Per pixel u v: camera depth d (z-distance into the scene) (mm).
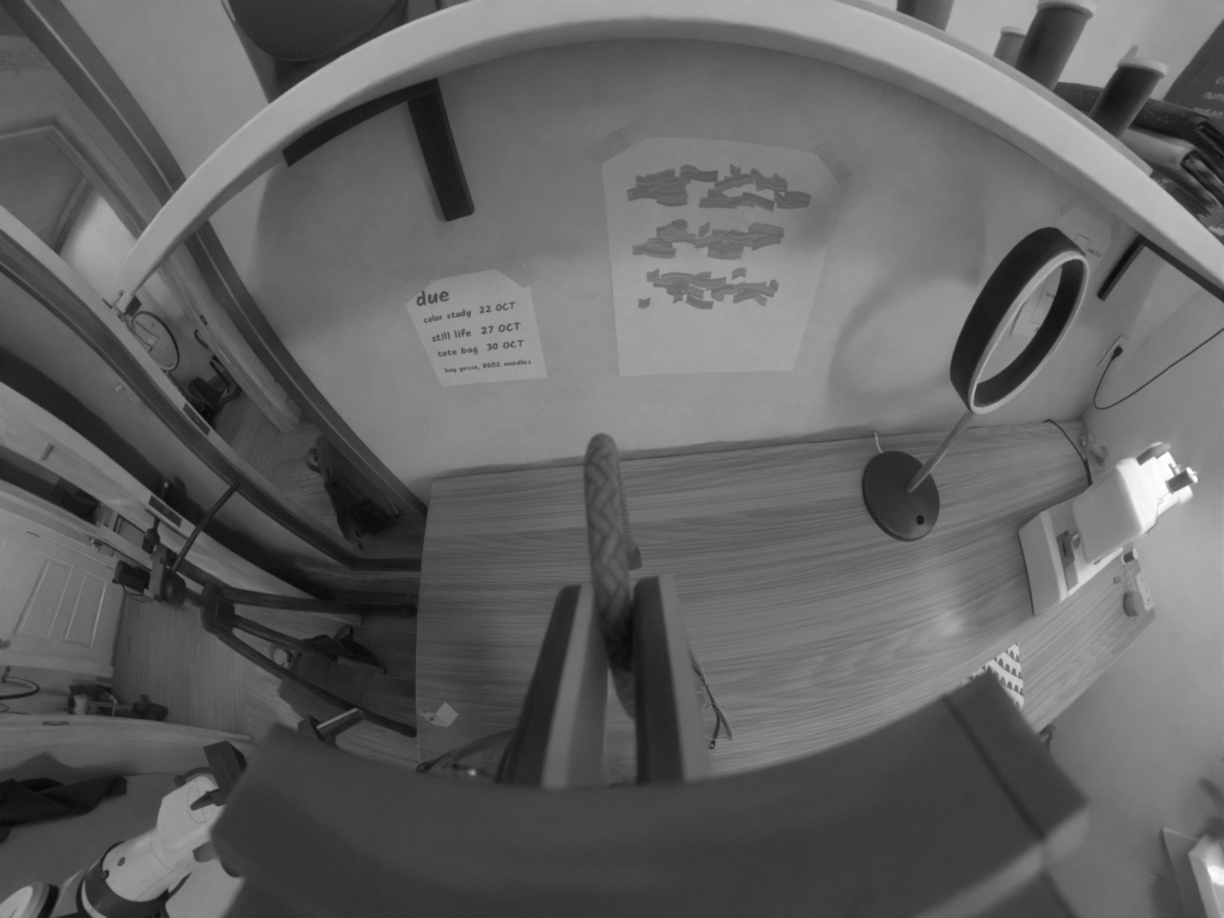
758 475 573
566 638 71
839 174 249
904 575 470
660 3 50
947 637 408
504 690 458
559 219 306
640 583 89
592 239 327
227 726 932
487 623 504
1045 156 64
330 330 368
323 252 281
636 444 611
